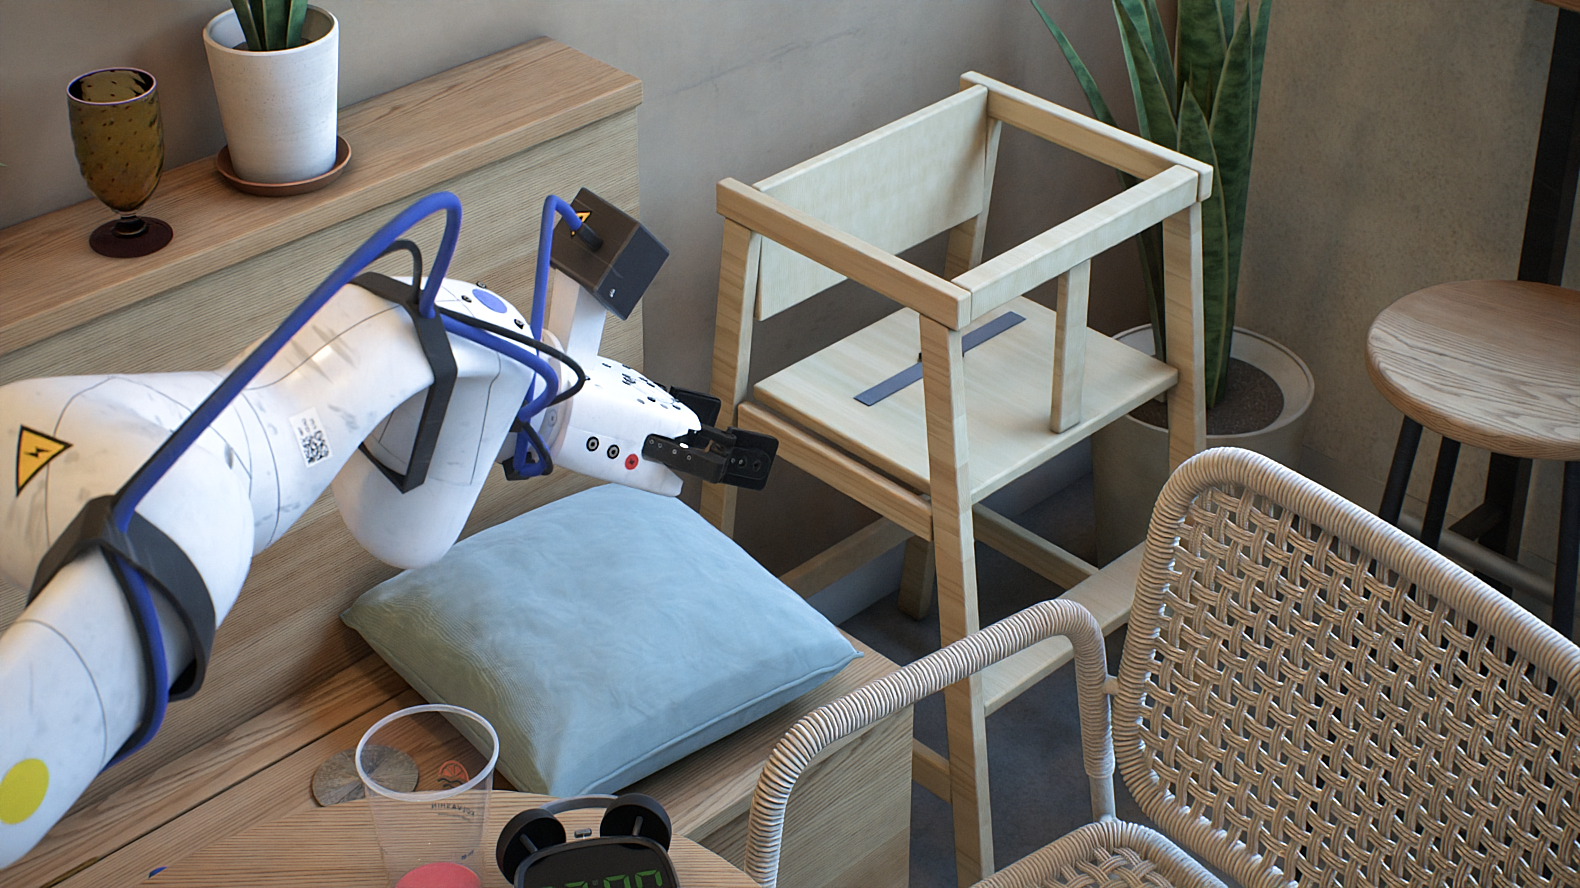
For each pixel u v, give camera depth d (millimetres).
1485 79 3167
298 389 1204
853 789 2523
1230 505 2151
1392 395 2542
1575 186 2999
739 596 2429
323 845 1805
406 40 2534
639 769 2330
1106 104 3444
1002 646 2157
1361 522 2043
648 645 2353
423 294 1215
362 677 2529
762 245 2773
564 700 2307
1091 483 3683
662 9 2777
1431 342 2618
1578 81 2916
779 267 2806
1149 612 2221
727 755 2421
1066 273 2676
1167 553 2204
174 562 1042
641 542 2469
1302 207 3440
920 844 3003
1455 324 2651
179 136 2378
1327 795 2113
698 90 2859
